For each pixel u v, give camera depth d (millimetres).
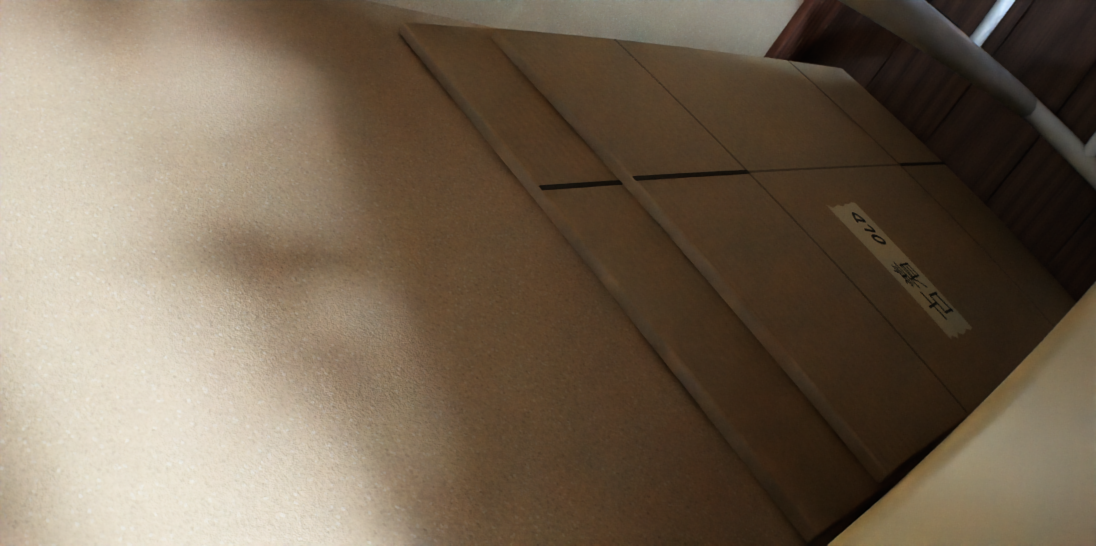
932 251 717
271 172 410
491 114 566
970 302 678
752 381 477
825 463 452
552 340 432
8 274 276
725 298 523
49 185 319
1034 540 176
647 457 401
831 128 823
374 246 411
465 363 383
